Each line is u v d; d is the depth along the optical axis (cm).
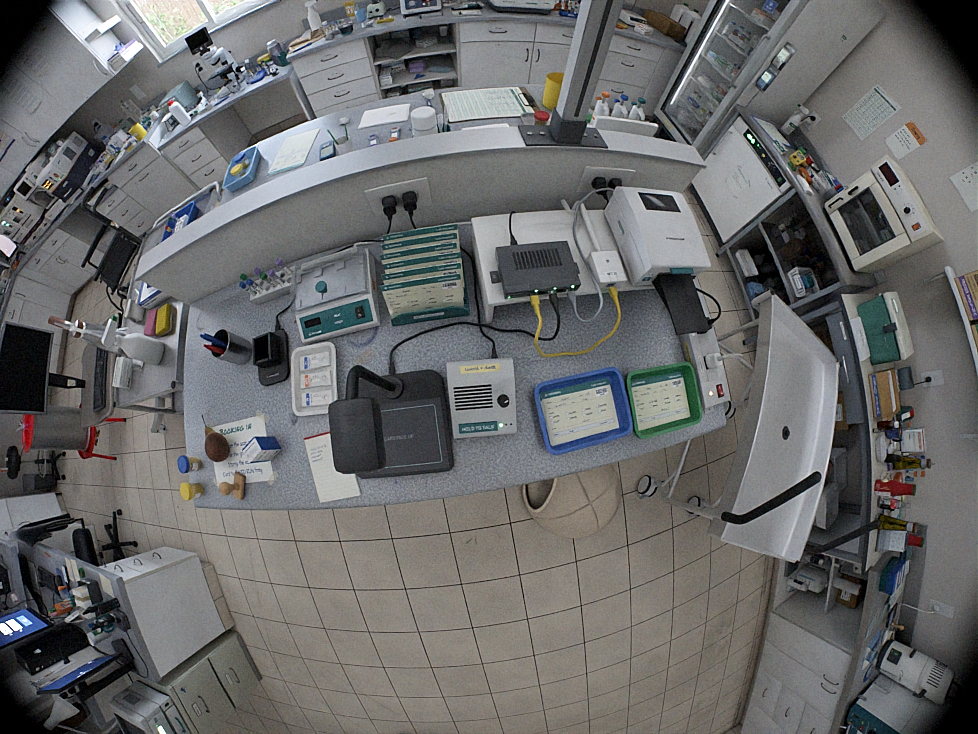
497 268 53.0
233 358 54.9
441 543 138.4
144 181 113.3
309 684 114.9
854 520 90.3
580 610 132.6
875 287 78.2
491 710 117.6
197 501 53.9
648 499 143.6
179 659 64.6
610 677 122.6
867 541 57.0
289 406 59.1
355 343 61.7
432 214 62.9
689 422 57.1
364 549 136.4
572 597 134.1
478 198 60.2
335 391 57.7
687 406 60.4
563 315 63.6
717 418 60.8
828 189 83.5
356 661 122.2
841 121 58.6
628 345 63.0
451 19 97.3
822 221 78.4
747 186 119.9
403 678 121.4
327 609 128.4
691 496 143.8
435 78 148.5
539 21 101.7
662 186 58.3
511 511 142.0
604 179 55.0
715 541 138.9
